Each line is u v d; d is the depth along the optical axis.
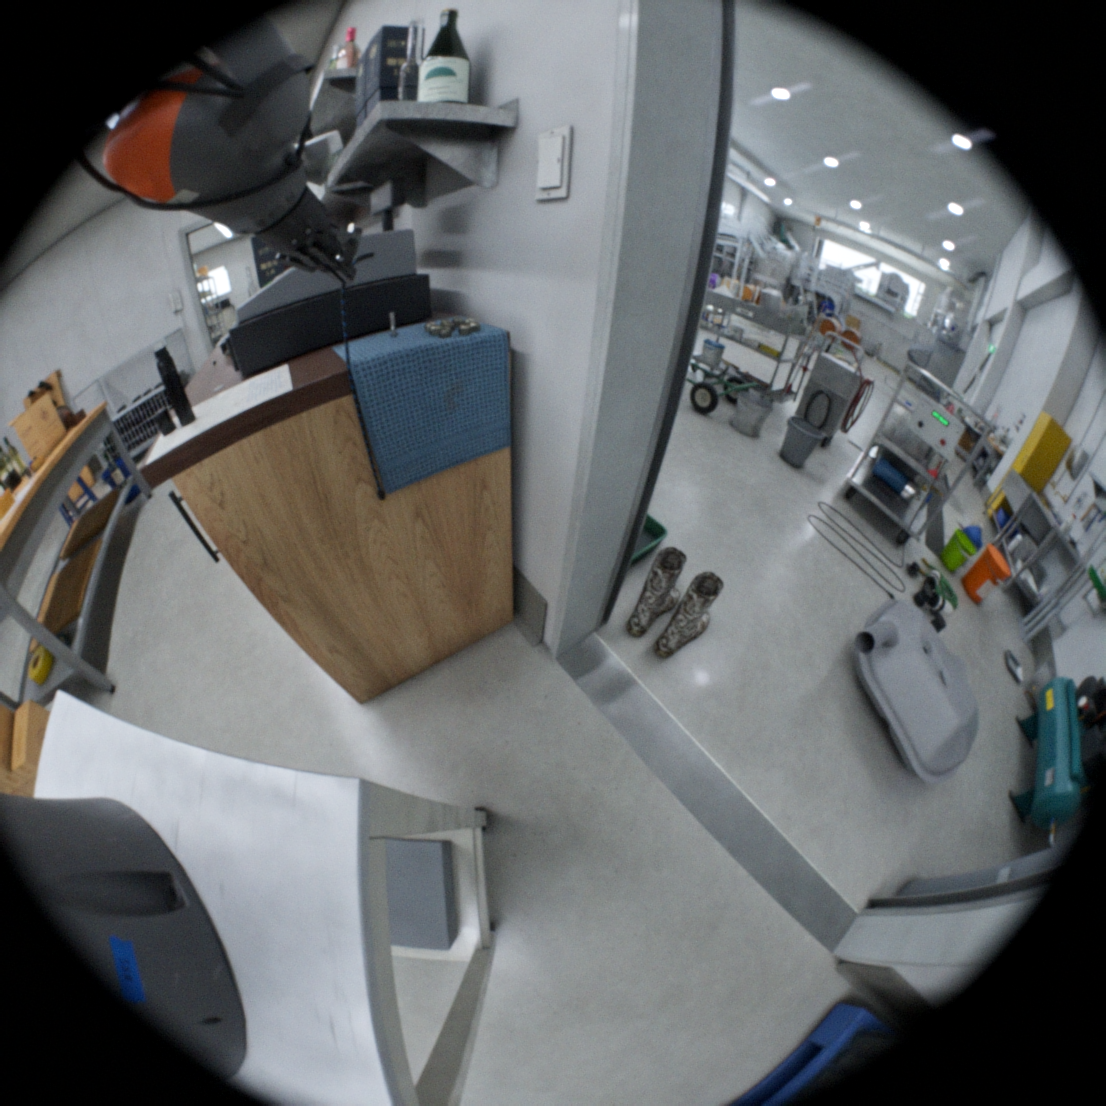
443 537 0.788
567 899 0.666
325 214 0.221
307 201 0.187
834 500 1.885
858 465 1.679
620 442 0.613
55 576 0.840
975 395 3.952
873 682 0.855
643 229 0.329
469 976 0.320
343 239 0.259
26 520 0.433
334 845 0.136
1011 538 1.681
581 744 0.975
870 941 0.306
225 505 0.424
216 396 0.425
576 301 0.447
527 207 0.400
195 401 0.430
